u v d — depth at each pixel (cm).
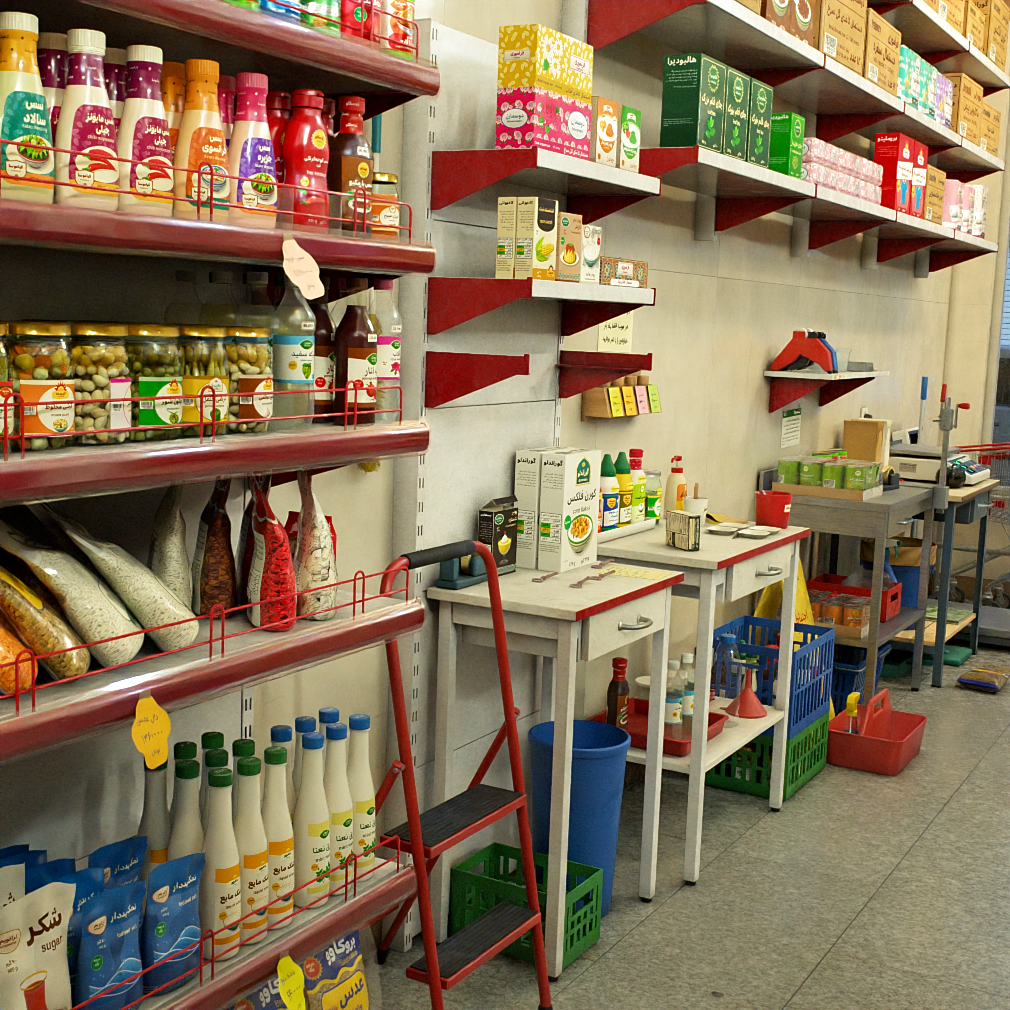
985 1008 287.3
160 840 200.5
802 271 507.4
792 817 394.4
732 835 378.8
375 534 287.3
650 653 419.9
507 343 314.9
